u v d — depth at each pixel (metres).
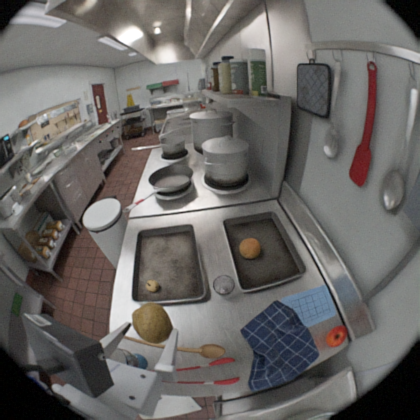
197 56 2.468
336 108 0.391
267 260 0.570
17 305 0.566
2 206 0.730
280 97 0.584
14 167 1.058
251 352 0.308
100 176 2.685
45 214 1.531
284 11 0.376
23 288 0.785
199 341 0.353
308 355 0.242
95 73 3.197
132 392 0.055
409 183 0.176
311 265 0.518
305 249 0.581
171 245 0.663
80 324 0.903
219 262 0.588
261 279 0.511
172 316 0.424
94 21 0.483
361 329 0.213
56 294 1.096
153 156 1.409
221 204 0.851
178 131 1.829
